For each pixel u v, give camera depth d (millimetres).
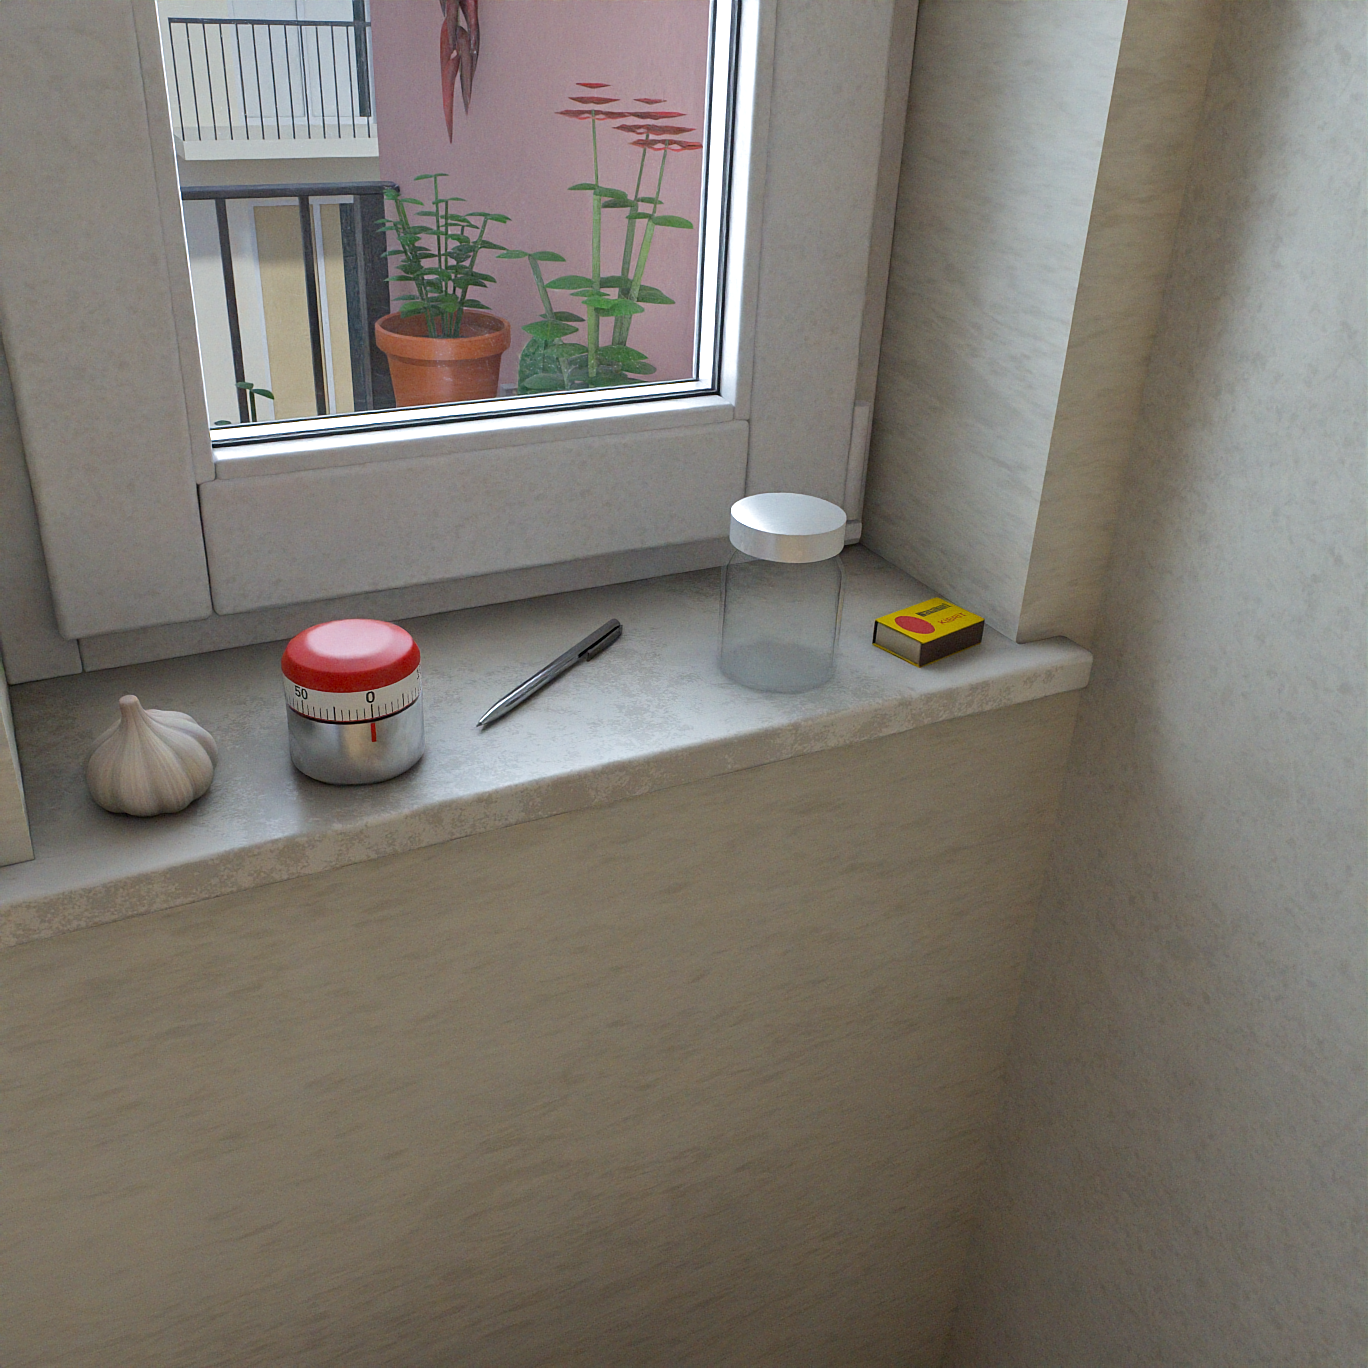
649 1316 903
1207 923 767
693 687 714
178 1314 710
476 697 695
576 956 728
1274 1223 763
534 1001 729
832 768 755
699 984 783
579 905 713
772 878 772
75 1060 614
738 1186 886
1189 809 763
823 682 725
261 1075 666
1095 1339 931
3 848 554
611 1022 763
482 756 645
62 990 595
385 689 598
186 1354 725
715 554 853
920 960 869
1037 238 705
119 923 593
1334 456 640
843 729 704
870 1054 889
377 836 599
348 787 616
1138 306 709
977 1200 1032
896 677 734
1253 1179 771
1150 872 800
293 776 622
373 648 604
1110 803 820
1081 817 846
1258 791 717
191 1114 657
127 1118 641
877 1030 881
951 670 744
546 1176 795
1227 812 739
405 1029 696
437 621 772
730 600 814
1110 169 662
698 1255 899
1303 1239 746
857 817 783
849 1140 921
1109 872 832
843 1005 853
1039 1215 963
